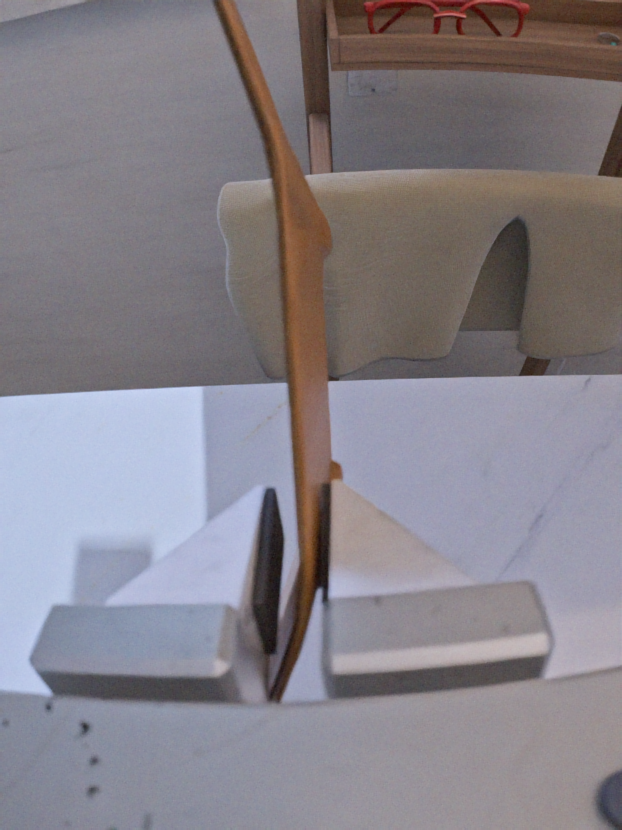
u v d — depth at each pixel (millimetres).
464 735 51
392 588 78
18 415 454
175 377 1209
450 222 458
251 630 85
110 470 424
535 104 647
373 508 98
